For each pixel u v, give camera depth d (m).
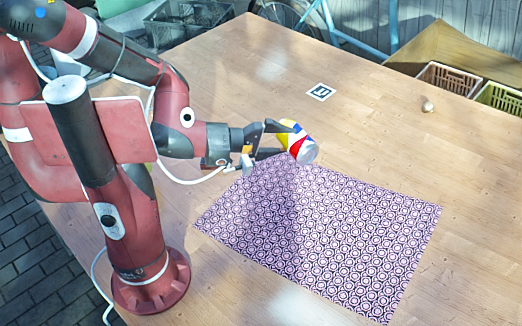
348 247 1.095
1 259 1.601
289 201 1.234
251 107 1.627
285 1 2.645
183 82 1.017
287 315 0.914
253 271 1.020
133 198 0.857
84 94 0.715
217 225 1.142
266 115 1.589
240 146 1.006
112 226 0.805
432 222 1.167
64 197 0.831
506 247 1.081
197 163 1.358
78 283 1.568
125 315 0.868
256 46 2.019
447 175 1.332
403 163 1.382
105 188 0.778
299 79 1.795
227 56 1.939
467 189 1.277
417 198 1.252
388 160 1.395
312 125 1.546
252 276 1.006
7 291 1.471
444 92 1.719
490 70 2.331
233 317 0.899
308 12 2.539
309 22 2.582
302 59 1.928
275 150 1.089
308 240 1.113
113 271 0.963
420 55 2.327
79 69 2.915
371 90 1.733
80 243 1.034
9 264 1.587
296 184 1.295
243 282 0.989
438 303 0.944
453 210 1.207
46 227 1.802
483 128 1.526
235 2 4.119
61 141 0.770
